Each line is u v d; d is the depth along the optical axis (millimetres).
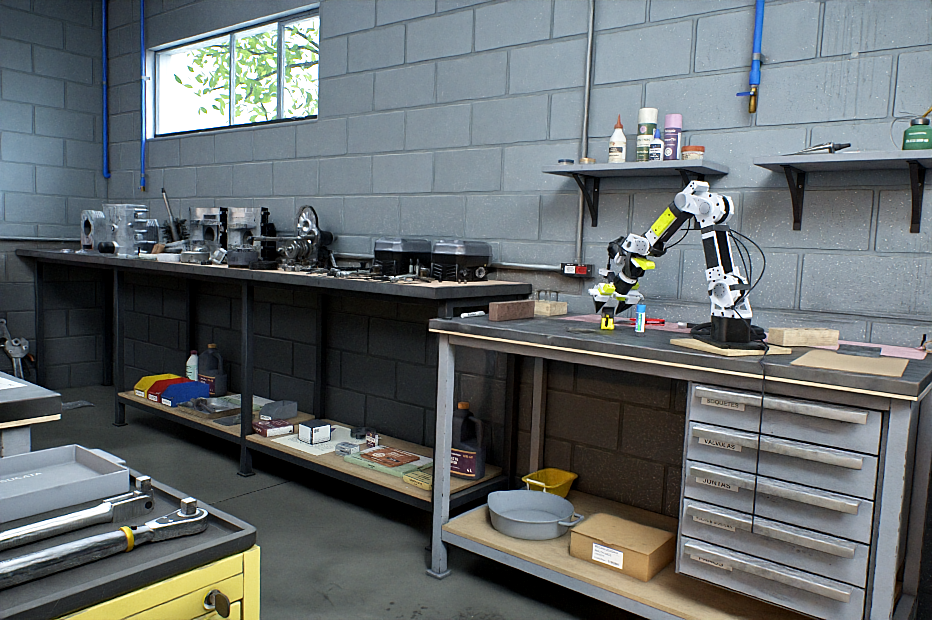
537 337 2122
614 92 2688
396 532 2840
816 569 1711
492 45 3028
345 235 3666
